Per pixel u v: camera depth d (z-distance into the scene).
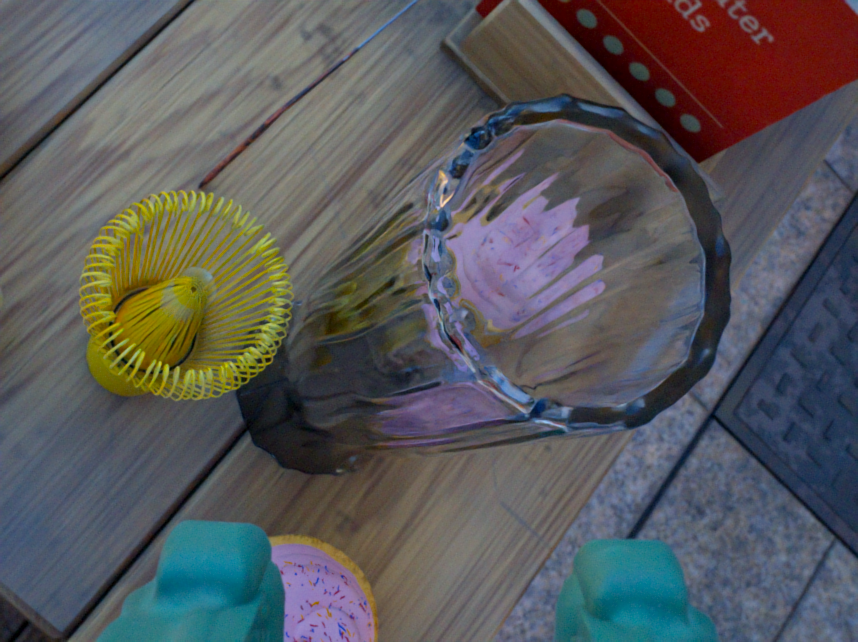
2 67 0.452
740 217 0.563
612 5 0.471
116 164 0.460
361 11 0.512
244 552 0.180
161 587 0.178
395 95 0.510
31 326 0.437
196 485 0.460
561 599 0.187
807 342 1.524
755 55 0.445
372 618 0.421
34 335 0.437
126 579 0.432
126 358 0.401
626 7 0.468
